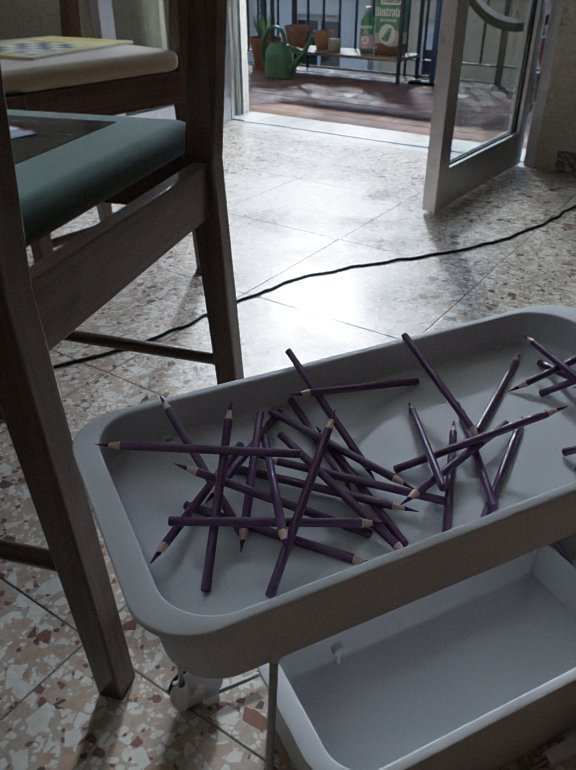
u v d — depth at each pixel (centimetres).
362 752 62.8
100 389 116.4
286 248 171.2
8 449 102.4
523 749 62.1
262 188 214.4
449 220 188.6
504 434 49.9
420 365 57.5
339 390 50.3
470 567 40.3
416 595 39.2
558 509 41.4
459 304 143.9
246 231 181.6
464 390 54.9
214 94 71.4
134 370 121.6
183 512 43.1
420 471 46.4
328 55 393.6
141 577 34.7
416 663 70.6
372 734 64.2
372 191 211.5
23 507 91.8
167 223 68.2
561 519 42.2
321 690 68.1
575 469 46.1
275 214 193.3
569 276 156.1
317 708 66.4
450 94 173.6
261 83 384.0
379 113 312.4
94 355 125.0
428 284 152.6
